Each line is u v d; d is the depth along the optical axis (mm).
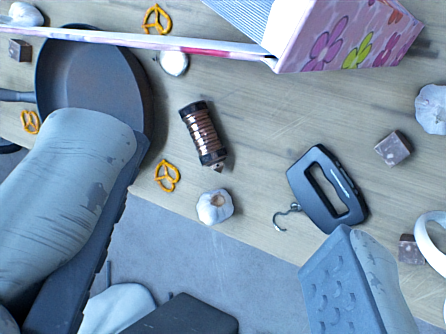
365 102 515
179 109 597
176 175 684
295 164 563
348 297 66
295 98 556
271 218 629
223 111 614
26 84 802
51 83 739
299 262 629
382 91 502
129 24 648
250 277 1874
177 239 2018
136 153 57
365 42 316
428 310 555
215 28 582
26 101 746
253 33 232
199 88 622
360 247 73
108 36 299
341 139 543
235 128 613
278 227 625
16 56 757
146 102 630
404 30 397
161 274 2143
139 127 695
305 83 544
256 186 625
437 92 441
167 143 681
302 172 562
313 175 577
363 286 66
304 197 571
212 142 603
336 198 570
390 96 500
